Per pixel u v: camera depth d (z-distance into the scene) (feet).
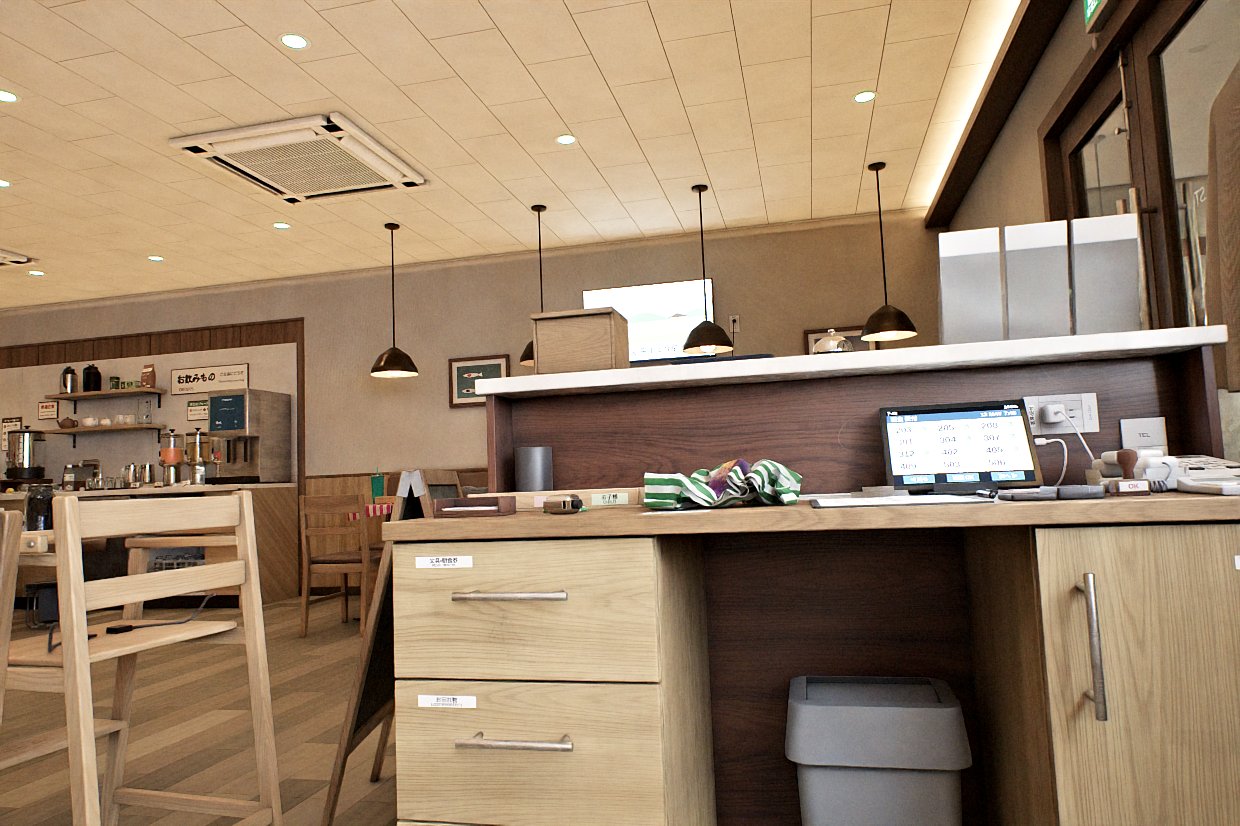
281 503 20.601
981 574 4.359
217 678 11.809
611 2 9.894
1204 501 3.107
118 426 21.824
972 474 4.446
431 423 20.534
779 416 5.152
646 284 19.248
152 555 20.259
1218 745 3.068
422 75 11.454
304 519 15.117
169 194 15.530
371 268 21.229
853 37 10.915
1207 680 3.092
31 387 23.567
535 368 5.300
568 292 19.930
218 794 7.189
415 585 3.885
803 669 5.005
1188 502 3.119
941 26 10.732
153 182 14.912
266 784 5.510
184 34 10.204
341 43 10.554
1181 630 3.125
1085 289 4.663
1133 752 3.132
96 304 23.265
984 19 10.606
